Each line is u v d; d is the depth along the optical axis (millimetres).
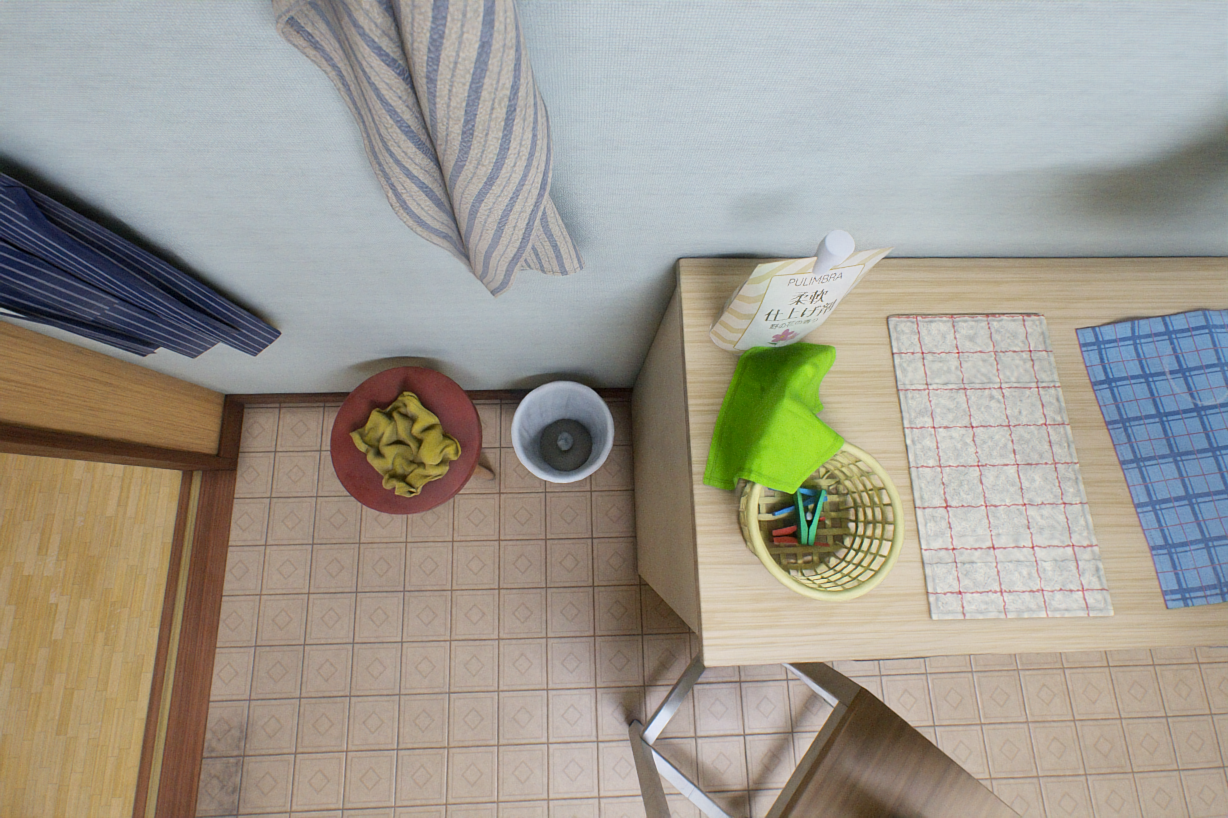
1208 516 664
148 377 1156
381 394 1056
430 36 294
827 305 571
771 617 616
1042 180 563
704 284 705
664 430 934
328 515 1420
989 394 683
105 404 1049
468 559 1411
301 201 562
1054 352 705
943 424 672
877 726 673
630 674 1366
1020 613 624
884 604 625
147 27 358
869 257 516
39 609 1338
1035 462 666
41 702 1293
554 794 1298
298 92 417
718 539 633
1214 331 717
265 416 1471
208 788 1268
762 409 606
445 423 1048
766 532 634
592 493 1464
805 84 426
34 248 521
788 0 354
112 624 1338
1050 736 1376
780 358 674
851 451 575
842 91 434
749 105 447
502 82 329
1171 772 1370
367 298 819
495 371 1262
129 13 348
